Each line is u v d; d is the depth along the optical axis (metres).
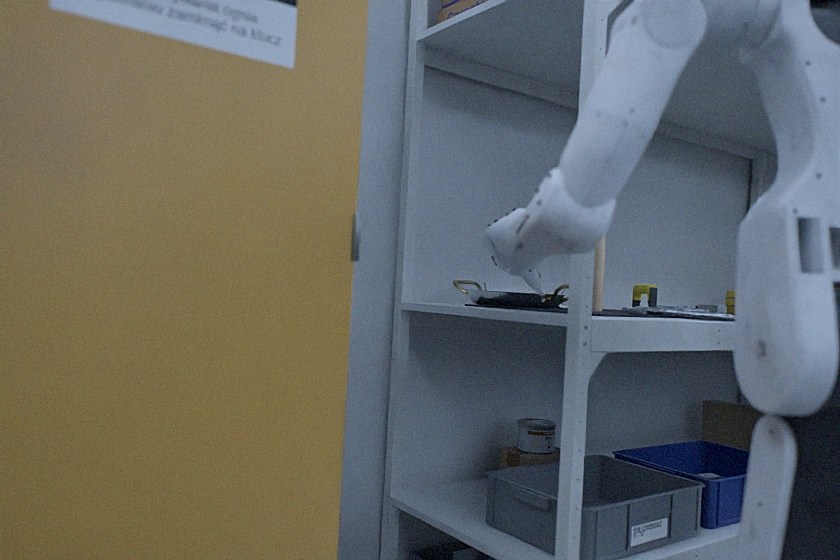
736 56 1.634
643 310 1.497
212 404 0.904
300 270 0.973
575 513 1.198
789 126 0.900
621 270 2.188
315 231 0.985
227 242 0.910
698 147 2.415
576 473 1.197
